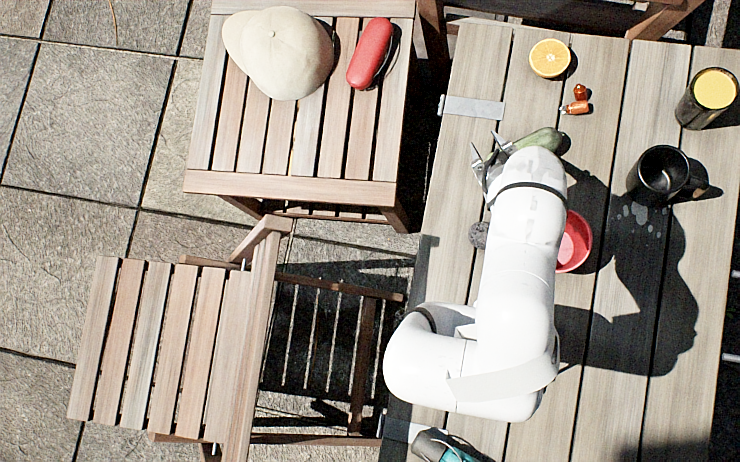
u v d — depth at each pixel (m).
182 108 1.953
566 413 1.118
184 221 1.887
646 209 1.156
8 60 2.090
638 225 1.154
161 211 1.915
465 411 0.707
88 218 1.943
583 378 1.126
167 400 1.320
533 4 1.399
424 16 1.427
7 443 1.857
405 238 1.771
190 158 1.432
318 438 1.551
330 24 1.434
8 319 1.926
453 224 1.208
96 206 1.945
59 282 1.921
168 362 1.334
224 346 1.319
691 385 1.094
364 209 1.805
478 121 1.235
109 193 1.946
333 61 1.416
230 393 1.300
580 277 1.154
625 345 1.122
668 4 1.153
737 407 1.565
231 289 1.338
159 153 1.940
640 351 1.116
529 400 0.683
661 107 1.184
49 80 2.051
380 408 1.702
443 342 0.719
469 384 0.680
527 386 0.668
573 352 1.134
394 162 1.354
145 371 1.339
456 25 1.443
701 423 1.081
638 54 1.208
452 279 1.191
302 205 1.709
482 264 1.186
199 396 1.310
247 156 1.410
